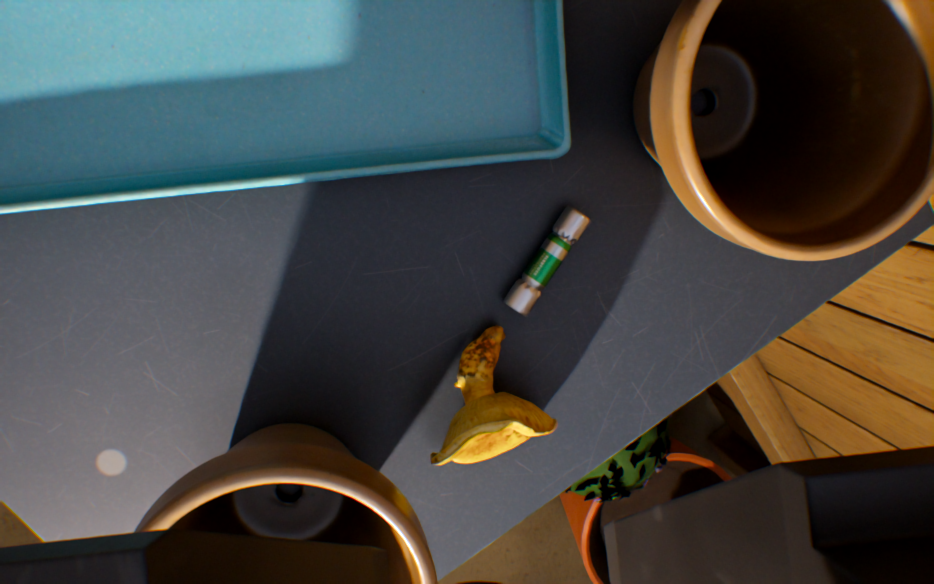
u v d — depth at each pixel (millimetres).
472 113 329
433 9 317
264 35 308
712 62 342
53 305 322
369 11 313
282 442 273
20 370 326
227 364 341
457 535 382
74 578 67
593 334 370
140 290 327
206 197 323
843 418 906
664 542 104
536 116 334
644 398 383
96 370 331
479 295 355
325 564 108
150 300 329
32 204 292
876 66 294
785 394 1045
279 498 354
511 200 347
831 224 286
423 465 370
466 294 354
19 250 315
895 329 655
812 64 320
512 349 364
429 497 374
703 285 374
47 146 303
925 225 389
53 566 67
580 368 373
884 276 614
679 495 1279
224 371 342
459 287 352
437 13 318
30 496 339
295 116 317
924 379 664
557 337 367
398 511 265
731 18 320
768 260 377
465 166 340
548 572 1561
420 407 362
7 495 337
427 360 358
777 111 342
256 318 339
